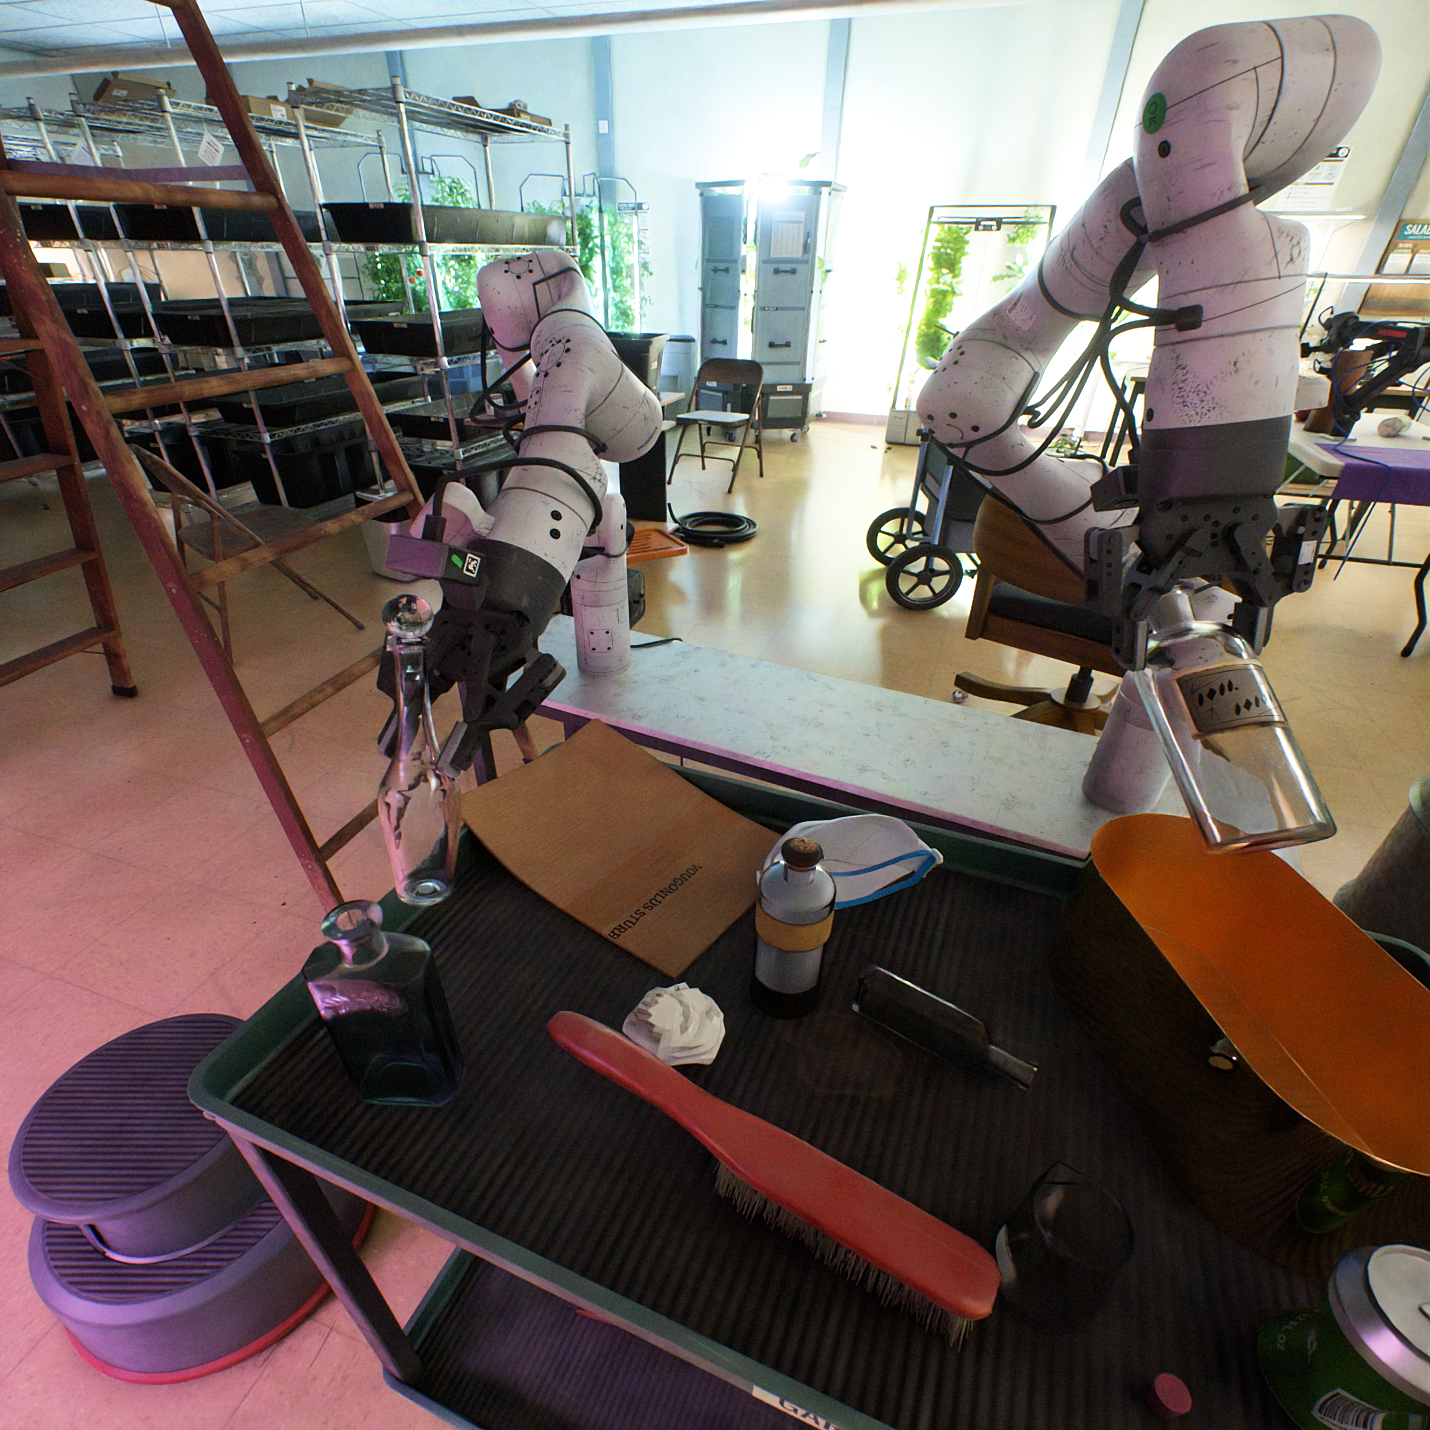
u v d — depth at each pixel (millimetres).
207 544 2649
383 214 2836
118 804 2061
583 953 665
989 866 750
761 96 5730
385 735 520
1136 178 436
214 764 2225
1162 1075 511
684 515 4166
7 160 1533
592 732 878
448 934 682
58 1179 902
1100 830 618
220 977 1577
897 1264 412
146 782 2147
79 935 1669
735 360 4775
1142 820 635
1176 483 460
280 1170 582
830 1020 609
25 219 3335
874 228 5945
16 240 1029
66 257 7666
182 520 4199
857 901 701
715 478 5101
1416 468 2518
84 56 5658
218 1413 988
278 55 5281
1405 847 1330
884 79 5448
